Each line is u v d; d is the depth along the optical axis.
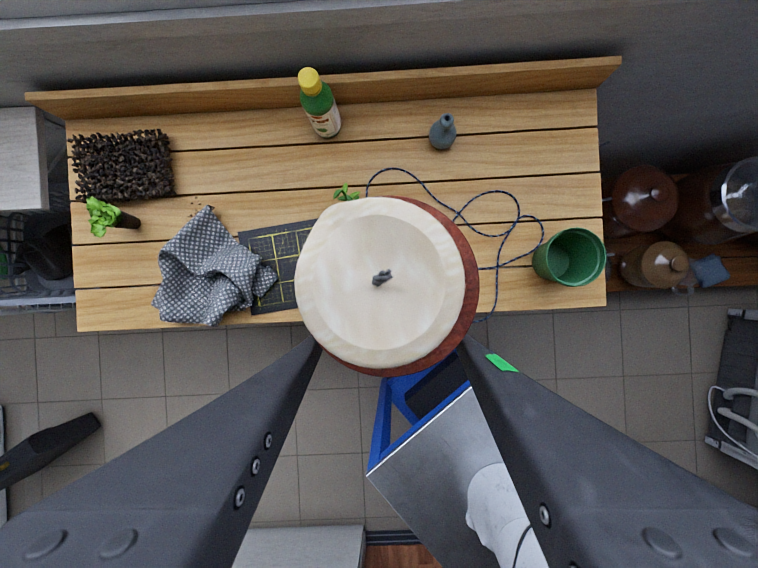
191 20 0.480
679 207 1.080
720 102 0.790
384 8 0.475
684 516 0.054
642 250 1.141
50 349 1.484
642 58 0.614
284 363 0.112
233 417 0.081
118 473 0.063
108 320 0.664
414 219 0.070
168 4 0.469
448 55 0.578
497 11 0.491
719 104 0.799
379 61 0.585
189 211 0.660
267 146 0.662
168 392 1.474
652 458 0.067
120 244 0.663
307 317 0.071
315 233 0.076
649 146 1.036
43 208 0.671
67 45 0.517
